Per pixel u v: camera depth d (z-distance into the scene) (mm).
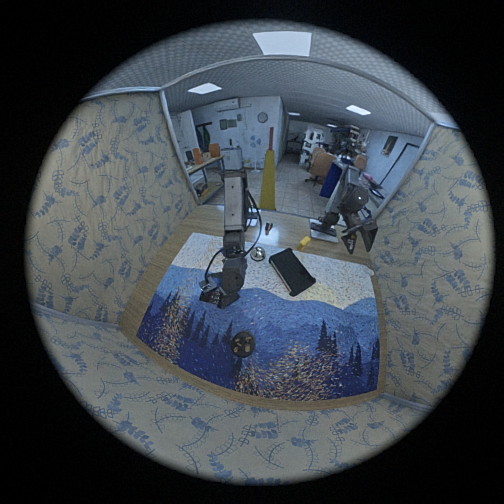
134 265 422
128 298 385
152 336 317
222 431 92
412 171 239
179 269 508
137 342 285
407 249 316
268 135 2550
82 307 148
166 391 157
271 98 1624
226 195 300
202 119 2238
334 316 394
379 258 494
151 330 330
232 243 305
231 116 2169
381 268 467
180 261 535
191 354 305
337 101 1148
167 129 346
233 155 2991
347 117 1910
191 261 537
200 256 556
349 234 396
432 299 159
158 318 365
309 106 1974
